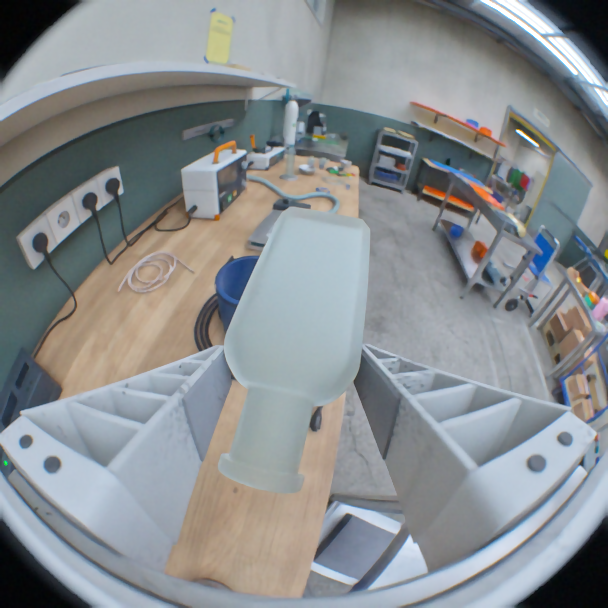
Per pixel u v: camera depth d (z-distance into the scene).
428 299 1.884
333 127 3.414
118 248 0.569
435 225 2.808
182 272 0.525
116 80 0.181
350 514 0.666
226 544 0.185
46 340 0.324
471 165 3.180
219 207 0.676
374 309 1.735
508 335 1.696
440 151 3.218
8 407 0.140
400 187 3.591
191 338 0.410
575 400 0.942
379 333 1.587
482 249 2.123
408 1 1.120
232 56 0.684
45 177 0.240
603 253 2.508
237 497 0.242
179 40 0.364
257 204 0.793
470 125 2.387
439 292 1.969
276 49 1.015
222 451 0.286
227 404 0.339
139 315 0.425
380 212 2.947
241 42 0.665
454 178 2.185
